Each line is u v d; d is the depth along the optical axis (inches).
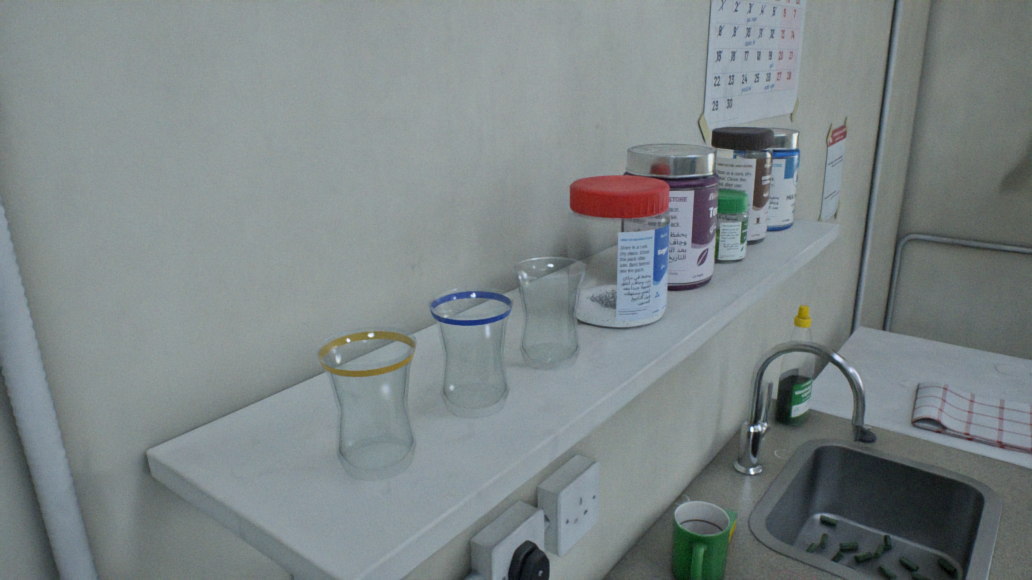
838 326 78.04
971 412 58.06
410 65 22.48
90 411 16.56
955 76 88.62
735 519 44.20
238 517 15.32
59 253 15.44
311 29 19.42
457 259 25.92
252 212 19.01
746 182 33.08
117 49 15.62
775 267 30.83
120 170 16.14
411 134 23.04
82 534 16.19
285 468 16.82
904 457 51.77
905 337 73.45
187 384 18.40
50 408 15.19
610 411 20.29
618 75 32.42
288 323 20.57
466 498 15.61
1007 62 84.96
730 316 26.76
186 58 16.87
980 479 48.92
